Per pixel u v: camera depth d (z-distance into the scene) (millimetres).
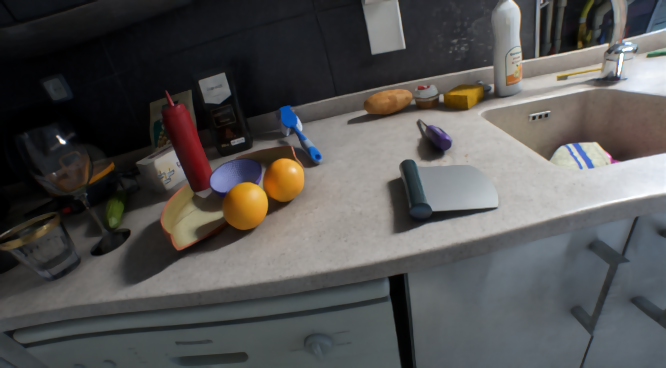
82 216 654
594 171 364
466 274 373
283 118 790
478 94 698
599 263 375
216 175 541
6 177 958
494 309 409
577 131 671
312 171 575
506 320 423
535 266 372
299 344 420
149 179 650
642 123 555
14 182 968
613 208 308
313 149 615
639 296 408
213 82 714
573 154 586
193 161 587
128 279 398
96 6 493
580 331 446
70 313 379
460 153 503
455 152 510
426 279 374
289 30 776
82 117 866
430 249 329
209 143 895
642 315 428
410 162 458
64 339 431
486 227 333
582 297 407
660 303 414
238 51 798
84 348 436
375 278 344
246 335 410
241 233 443
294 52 803
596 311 369
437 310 403
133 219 572
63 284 420
